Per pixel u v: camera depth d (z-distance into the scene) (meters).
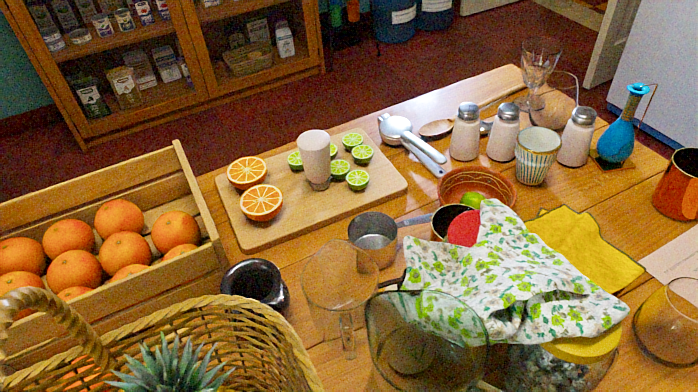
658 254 0.750
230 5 2.306
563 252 0.723
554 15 3.004
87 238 0.787
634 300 0.696
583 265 0.720
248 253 0.800
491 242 0.535
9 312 0.340
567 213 0.818
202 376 0.431
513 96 1.083
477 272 0.510
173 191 0.887
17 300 0.359
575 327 0.456
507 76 1.144
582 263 0.722
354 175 0.868
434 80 2.562
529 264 0.507
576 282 0.484
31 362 0.640
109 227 0.783
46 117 2.484
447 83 2.532
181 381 0.419
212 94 2.441
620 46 2.310
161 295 0.682
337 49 2.879
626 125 0.838
